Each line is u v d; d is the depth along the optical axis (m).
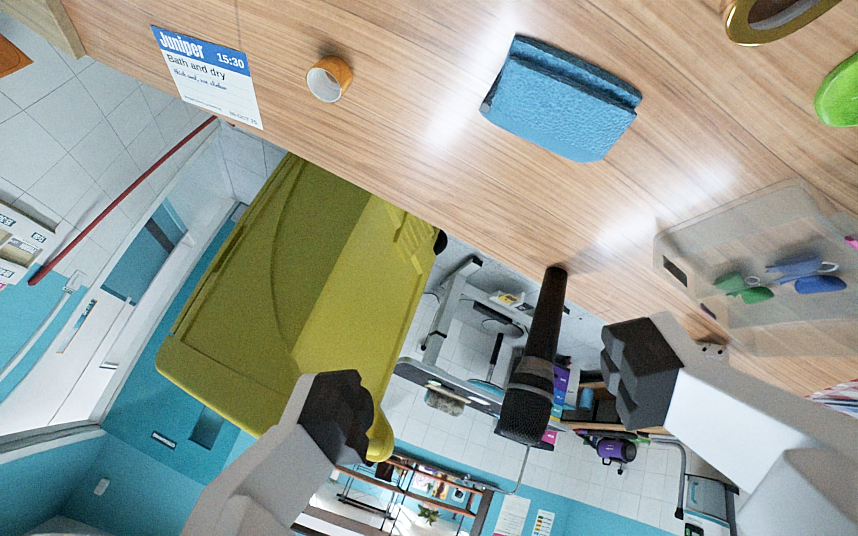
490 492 2.767
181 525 2.023
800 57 0.133
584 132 0.206
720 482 1.730
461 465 2.768
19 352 1.127
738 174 0.189
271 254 1.165
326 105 0.293
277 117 0.330
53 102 0.878
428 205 0.368
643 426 0.060
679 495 1.926
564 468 3.021
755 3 0.124
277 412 0.817
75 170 1.061
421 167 0.320
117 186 1.318
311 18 0.218
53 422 2.909
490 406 2.005
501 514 2.710
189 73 0.309
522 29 0.178
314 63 0.255
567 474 3.009
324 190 1.295
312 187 1.331
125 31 0.282
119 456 2.042
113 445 2.051
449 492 10.385
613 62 0.171
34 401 2.578
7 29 0.731
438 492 5.262
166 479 2.096
